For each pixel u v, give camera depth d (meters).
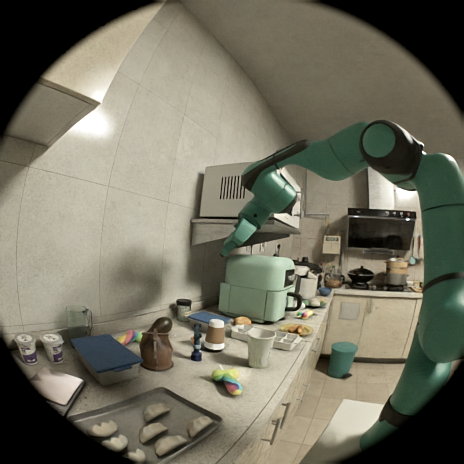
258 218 0.722
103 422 0.213
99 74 0.269
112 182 0.672
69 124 0.344
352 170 0.460
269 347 0.568
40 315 0.434
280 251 2.391
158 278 0.896
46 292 0.464
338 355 1.643
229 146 1.344
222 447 0.242
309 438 0.865
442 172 0.246
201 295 1.174
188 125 0.988
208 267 1.223
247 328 0.875
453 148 1.690
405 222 1.952
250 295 1.018
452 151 1.763
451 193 0.234
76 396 0.270
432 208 0.267
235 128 1.396
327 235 2.560
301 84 1.534
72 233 0.553
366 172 2.385
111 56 0.274
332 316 2.017
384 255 2.321
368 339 1.818
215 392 0.429
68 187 0.525
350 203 2.554
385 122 0.292
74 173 0.537
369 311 1.827
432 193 0.265
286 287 1.041
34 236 0.435
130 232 0.762
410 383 0.238
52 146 0.448
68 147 0.499
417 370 0.246
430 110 1.278
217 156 1.235
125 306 0.739
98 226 0.639
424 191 0.285
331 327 2.006
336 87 1.470
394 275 1.918
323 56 1.129
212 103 1.139
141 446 0.205
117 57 0.287
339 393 1.360
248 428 0.303
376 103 1.524
